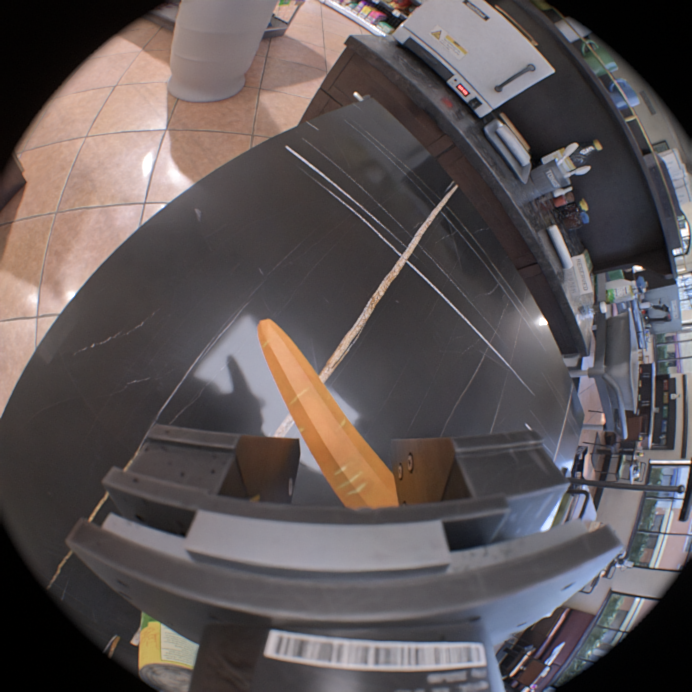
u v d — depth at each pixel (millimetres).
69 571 131
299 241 320
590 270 813
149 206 870
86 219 722
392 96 494
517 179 580
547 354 609
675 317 2332
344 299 342
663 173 357
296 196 323
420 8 320
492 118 603
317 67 1356
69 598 114
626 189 567
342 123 374
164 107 870
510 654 1762
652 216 550
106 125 715
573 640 1618
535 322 588
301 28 1335
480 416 448
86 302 197
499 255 536
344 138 371
